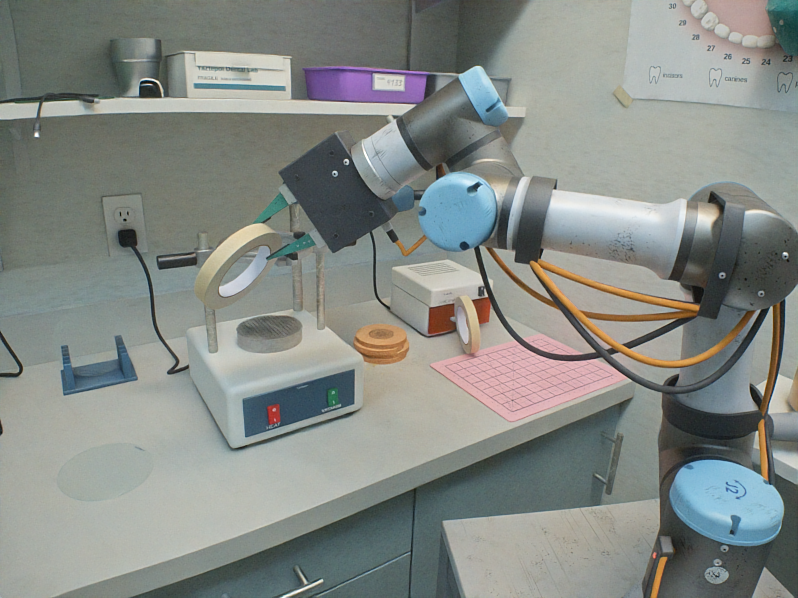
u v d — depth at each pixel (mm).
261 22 1025
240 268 1149
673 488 440
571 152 1049
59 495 653
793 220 736
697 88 822
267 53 1049
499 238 436
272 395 751
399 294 1209
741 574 397
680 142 864
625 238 401
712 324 477
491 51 1184
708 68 801
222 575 647
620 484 1073
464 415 866
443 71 1275
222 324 918
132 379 932
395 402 895
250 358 804
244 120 1064
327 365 795
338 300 1286
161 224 1038
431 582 881
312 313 1249
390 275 1348
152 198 1015
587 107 1002
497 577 586
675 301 396
